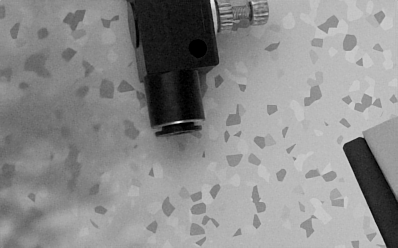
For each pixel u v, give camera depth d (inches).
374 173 2.50
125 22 5.98
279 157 6.23
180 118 5.65
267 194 6.21
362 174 2.53
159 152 6.04
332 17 6.30
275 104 6.22
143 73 5.75
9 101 5.82
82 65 5.92
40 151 5.87
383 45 6.39
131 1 5.75
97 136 5.95
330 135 6.31
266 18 5.89
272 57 6.21
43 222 5.88
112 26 5.96
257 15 5.86
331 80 6.30
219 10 5.77
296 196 6.26
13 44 5.82
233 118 6.15
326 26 6.29
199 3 5.67
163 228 6.05
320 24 6.28
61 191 5.90
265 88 6.20
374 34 6.37
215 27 5.75
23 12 5.83
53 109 5.88
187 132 5.91
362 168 2.56
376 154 2.53
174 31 5.64
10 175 5.83
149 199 6.03
